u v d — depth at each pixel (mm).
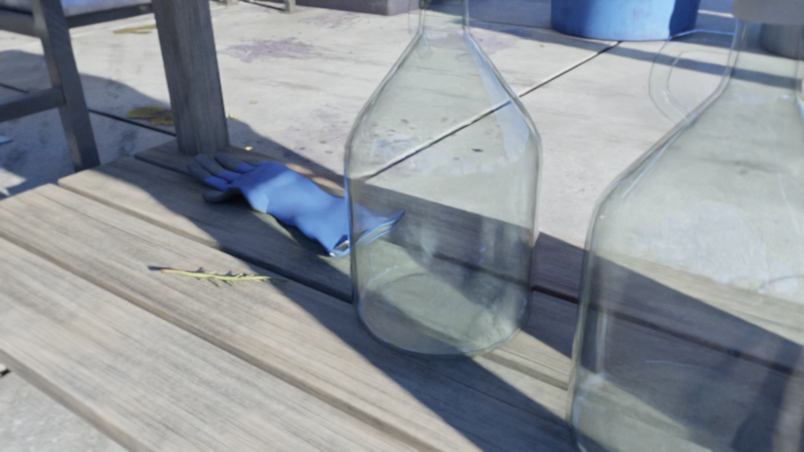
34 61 2197
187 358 567
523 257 703
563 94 1772
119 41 2440
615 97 1739
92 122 1648
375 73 1996
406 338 586
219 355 570
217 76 961
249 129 1583
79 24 1288
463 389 527
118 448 711
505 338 582
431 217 788
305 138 1522
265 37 2458
